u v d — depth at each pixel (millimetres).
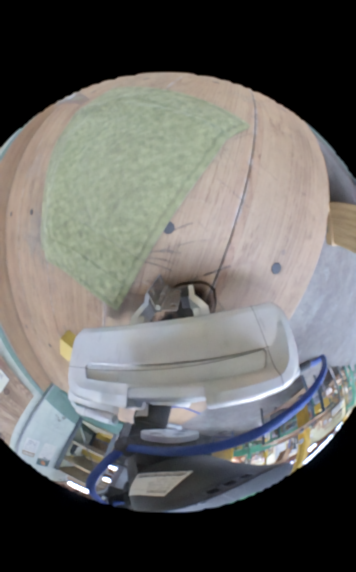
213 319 114
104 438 1184
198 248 165
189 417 368
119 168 133
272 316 99
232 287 176
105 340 126
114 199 152
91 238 178
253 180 116
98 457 802
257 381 67
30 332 367
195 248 166
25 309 313
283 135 59
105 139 112
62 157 112
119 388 92
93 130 101
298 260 140
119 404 84
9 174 112
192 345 104
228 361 91
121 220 162
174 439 59
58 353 355
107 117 88
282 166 93
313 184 85
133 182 140
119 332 128
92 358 115
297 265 143
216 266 170
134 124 98
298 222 121
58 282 231
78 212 165
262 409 1806
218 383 79
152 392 75
